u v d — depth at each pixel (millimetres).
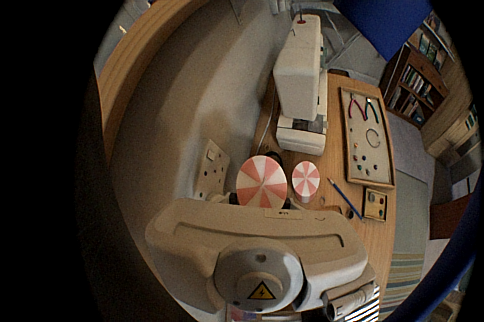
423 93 476
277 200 155
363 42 745
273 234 89
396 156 927
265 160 167
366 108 369
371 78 1055
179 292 53
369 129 356
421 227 661
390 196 302
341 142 385
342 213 340
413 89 573
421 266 546
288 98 234
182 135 179
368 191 326
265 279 61
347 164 352
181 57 126
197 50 153
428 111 562
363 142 357
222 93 264
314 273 63
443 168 569
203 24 135
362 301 54
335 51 1016
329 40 928
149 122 105
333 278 62
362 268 67
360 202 331
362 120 373
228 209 106
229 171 351
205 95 213
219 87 248
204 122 229
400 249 730
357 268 66
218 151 245
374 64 880
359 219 322
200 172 202
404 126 940
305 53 177
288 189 395
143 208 109
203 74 191
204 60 180
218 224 87
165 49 87
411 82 541
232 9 185
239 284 60
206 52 176
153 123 113
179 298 55
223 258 57
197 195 199
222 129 293
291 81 195
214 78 224
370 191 324
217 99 252
